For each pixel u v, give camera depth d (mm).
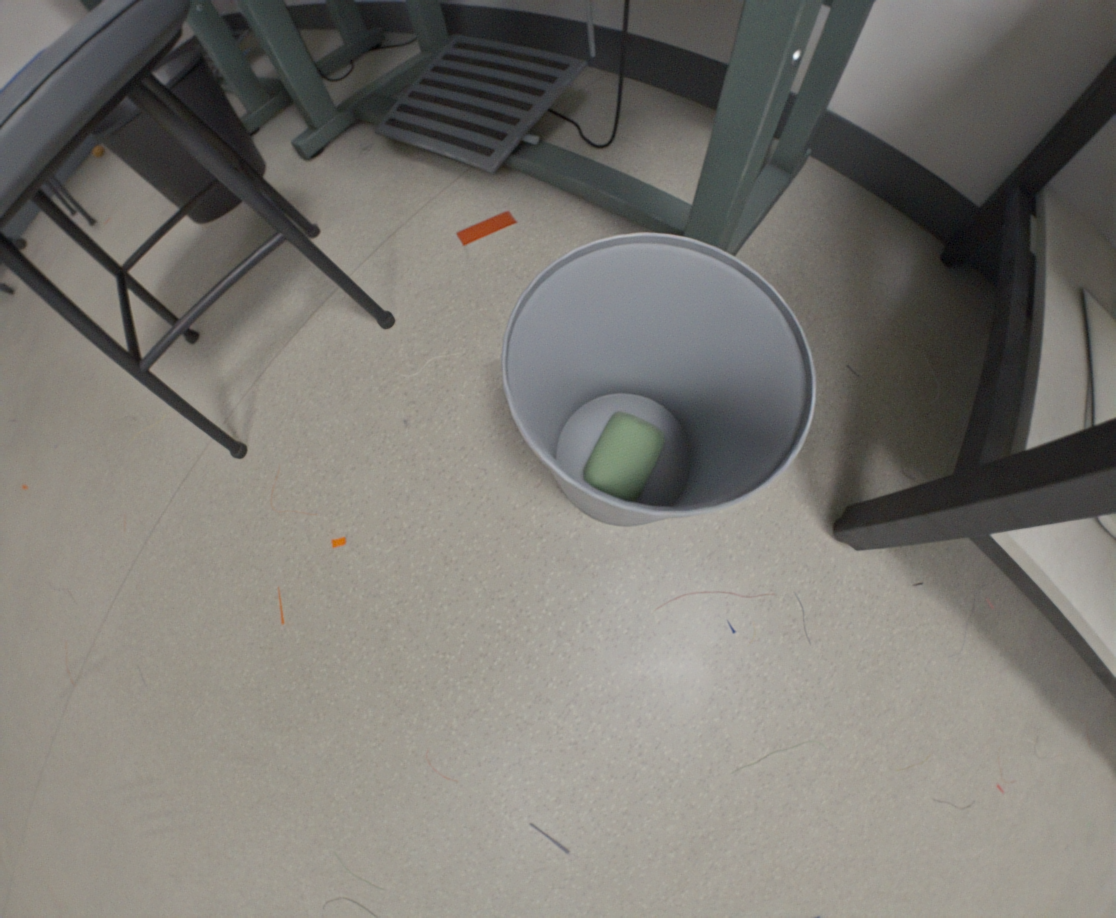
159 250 661
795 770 375
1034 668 358
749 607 425
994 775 330
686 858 360
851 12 260
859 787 359
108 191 798
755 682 405
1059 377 237
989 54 247
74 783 403
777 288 516
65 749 419
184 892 359
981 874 290
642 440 472
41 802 390
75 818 386
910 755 360
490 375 511
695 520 453
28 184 132
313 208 624
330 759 413
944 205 471
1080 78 177
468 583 454
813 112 403
